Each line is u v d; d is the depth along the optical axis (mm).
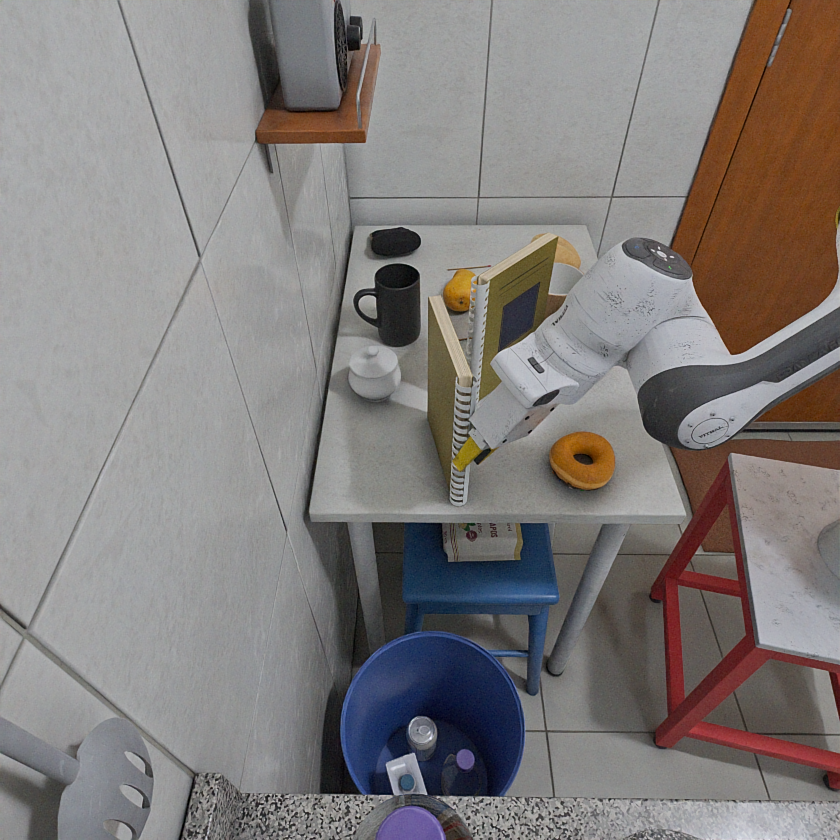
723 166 1295
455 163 1311
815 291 1543
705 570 1612
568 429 961
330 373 1115
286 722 769
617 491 878
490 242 1343
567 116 1235
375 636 1272
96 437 325
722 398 541
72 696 304
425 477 899
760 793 1261
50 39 284
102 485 331
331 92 632
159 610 402
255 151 627
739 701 1385
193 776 466
